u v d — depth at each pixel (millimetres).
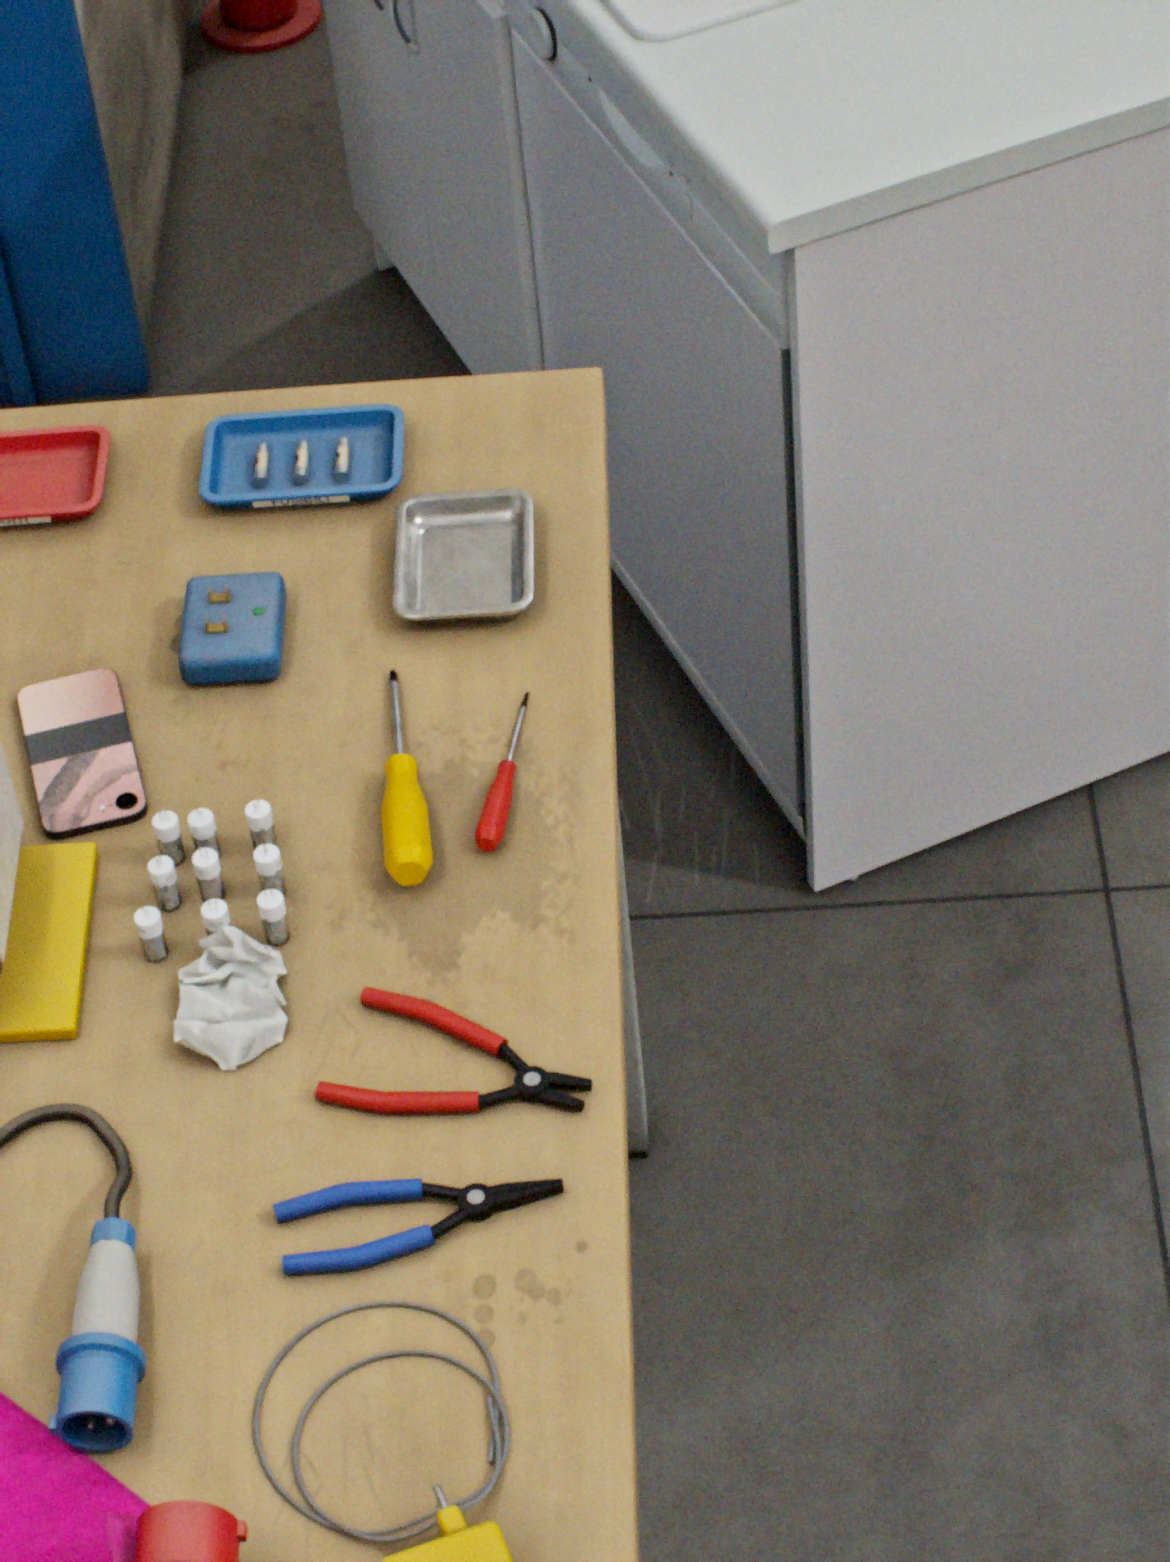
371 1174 1918
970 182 2666
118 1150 1931
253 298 3975
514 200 3279
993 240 2729
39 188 3635
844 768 3119
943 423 2854
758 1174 3005
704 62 2774
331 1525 1750
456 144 3395
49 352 3813
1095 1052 3073
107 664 2236
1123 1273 2897
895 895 3228
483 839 2075
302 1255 1865
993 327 2800
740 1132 3040
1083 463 2969
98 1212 1912
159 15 4148
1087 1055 3071
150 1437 1801
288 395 2422
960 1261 2920
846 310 2712
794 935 3202
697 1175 3010
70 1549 1751
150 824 2128
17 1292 1876
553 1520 1746
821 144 2677
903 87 2727
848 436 2815
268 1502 1766
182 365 3894
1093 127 2682
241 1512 1763
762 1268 2932
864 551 2923
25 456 2391
